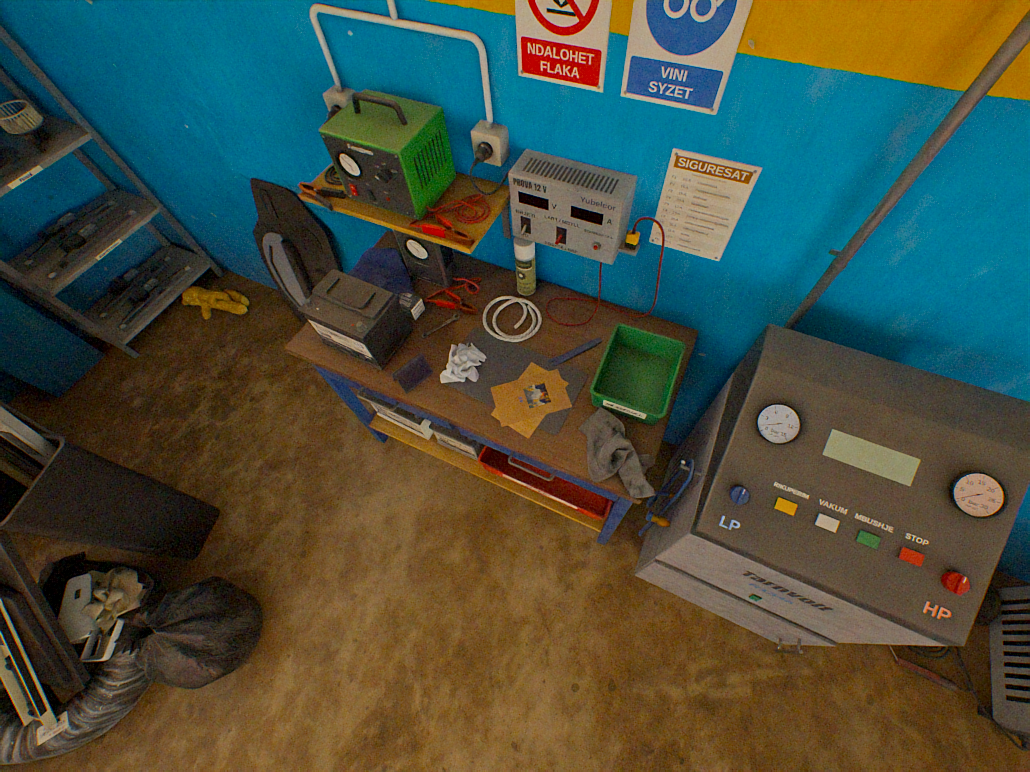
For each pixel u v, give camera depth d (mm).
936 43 687
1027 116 709
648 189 1092
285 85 1334
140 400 2356
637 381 1320
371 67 1154
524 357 1380
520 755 1562
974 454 909
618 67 902
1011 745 1527
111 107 1853
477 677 1681
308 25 1135
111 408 2339
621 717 1603
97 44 1562
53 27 1592
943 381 975
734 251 1129
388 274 1535
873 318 1114
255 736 1620
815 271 1078
